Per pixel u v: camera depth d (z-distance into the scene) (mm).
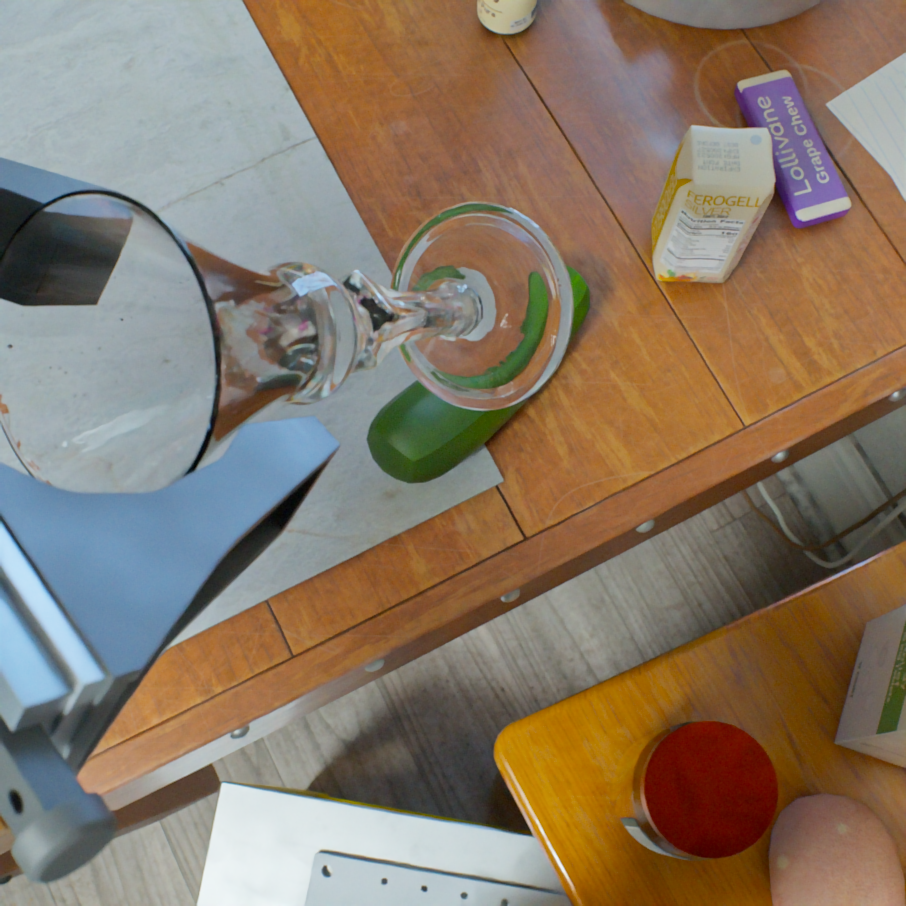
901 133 659
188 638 582
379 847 860
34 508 167
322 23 687
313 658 578
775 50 677
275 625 583
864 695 715
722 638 766
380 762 1337
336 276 635
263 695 573
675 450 606
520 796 741
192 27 685
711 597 1387
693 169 540
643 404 614
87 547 167
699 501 627
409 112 668
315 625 583
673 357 621
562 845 730
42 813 141
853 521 1321
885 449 1213
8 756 144
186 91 672
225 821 867
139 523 177
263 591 585
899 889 694
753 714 752
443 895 840
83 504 174
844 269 635
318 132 665
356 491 600
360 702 1358
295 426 223
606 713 754
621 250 640
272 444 214
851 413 612
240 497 196
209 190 652
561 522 598
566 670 1365
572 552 591
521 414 613
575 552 592
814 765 741
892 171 652
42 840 138
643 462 605
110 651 155
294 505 232
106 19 688
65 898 1297
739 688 757
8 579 156
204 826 1319
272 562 590
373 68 677
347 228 644
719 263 602
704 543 1406
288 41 684
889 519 1058
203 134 663
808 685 756
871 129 660
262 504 198
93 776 562
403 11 689
